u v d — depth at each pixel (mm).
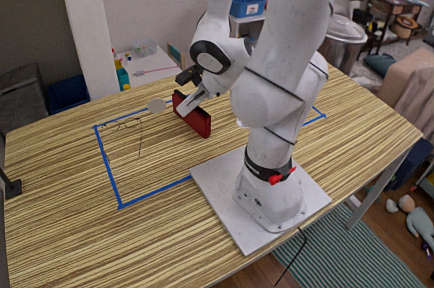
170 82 1153
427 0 4183
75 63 1884
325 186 792
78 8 865
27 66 1584
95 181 775
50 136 902
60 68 1837
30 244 612
